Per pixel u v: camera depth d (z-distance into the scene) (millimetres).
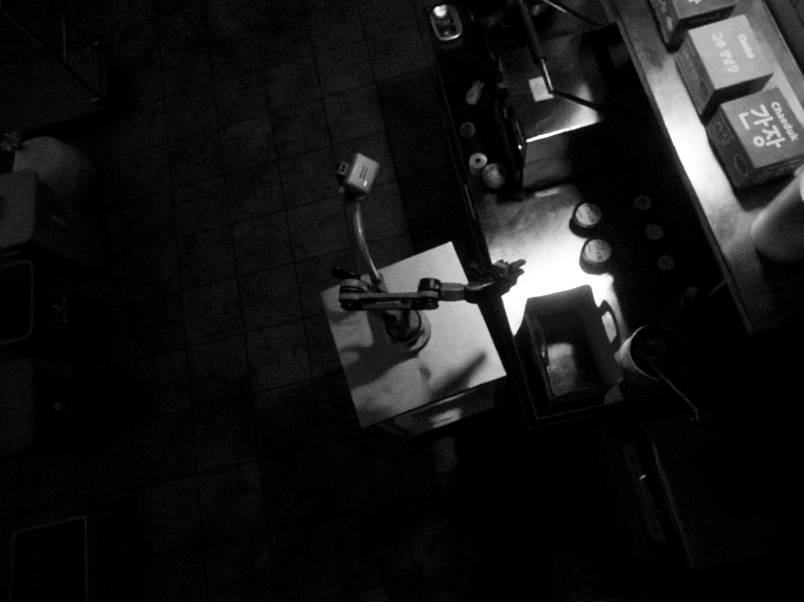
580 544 2283
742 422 1648
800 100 1187
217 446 2650
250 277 2880
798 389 1473
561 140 1600
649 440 1675
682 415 1680
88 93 3224
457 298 1292
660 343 1618
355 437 2555
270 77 3230
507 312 1743
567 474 2366
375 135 3003
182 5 3506
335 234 2872
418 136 2957
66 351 2688
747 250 1122
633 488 1969
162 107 3297
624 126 1598
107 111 3204
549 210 1818
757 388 1680
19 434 2210
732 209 1151
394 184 2899
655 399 2171
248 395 2697
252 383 2712
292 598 2403
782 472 1663
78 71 3287
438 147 2918
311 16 3309
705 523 1589
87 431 2580
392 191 2889
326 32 3256
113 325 2930
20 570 2635
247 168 3076
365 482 2491
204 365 2780
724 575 2174
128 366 2847
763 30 1248
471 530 2364
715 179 1174
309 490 2521
